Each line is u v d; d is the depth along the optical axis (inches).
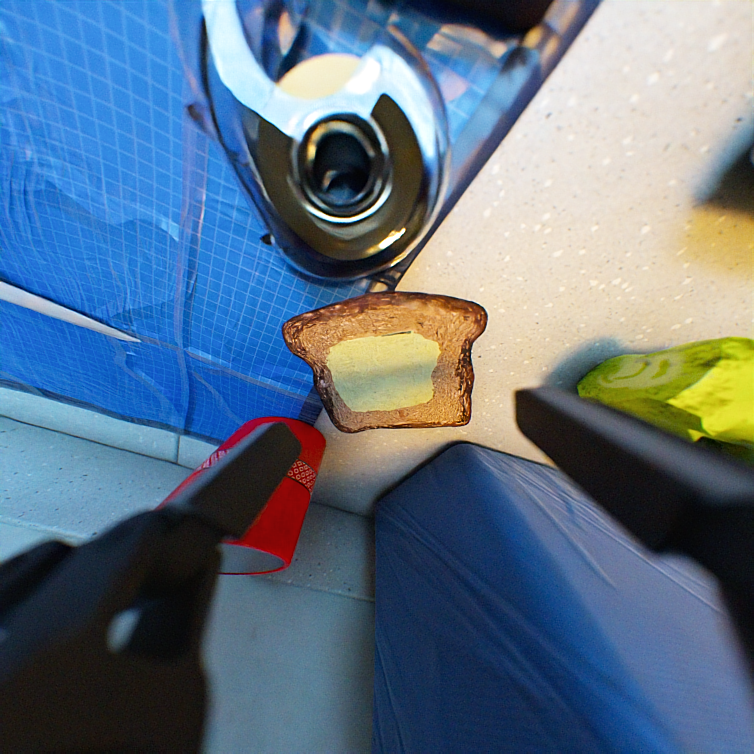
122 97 3.00
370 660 6.40
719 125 2.69
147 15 2.59
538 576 3.03
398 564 5.70
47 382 6.53
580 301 3.98
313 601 7.09
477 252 3.69
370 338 4.10
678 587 3.55
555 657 2.44
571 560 3.31
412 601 4.68
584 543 3.78
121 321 5.09
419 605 4.46
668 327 4.10
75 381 6.39
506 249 3.63
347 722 5.33
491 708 2.70
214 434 7.26
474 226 3.49
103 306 4.91
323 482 8.60
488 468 5.14
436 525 5.18
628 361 3.90
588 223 3.34
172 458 8.61
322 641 6.37
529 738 2.31
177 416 6.76
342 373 4.59
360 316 3.95
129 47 2.74
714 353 2.83
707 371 2.77
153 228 3.90
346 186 3.31
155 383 6.00
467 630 3.40
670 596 3.31
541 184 3.14
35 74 2.95
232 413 6.63
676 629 2.83
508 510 4.03
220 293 4.48
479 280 3.93
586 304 4.00
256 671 5.48
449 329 4.01
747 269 3.49
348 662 6.20
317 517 9.04
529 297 4.02
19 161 3.52
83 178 3.57
